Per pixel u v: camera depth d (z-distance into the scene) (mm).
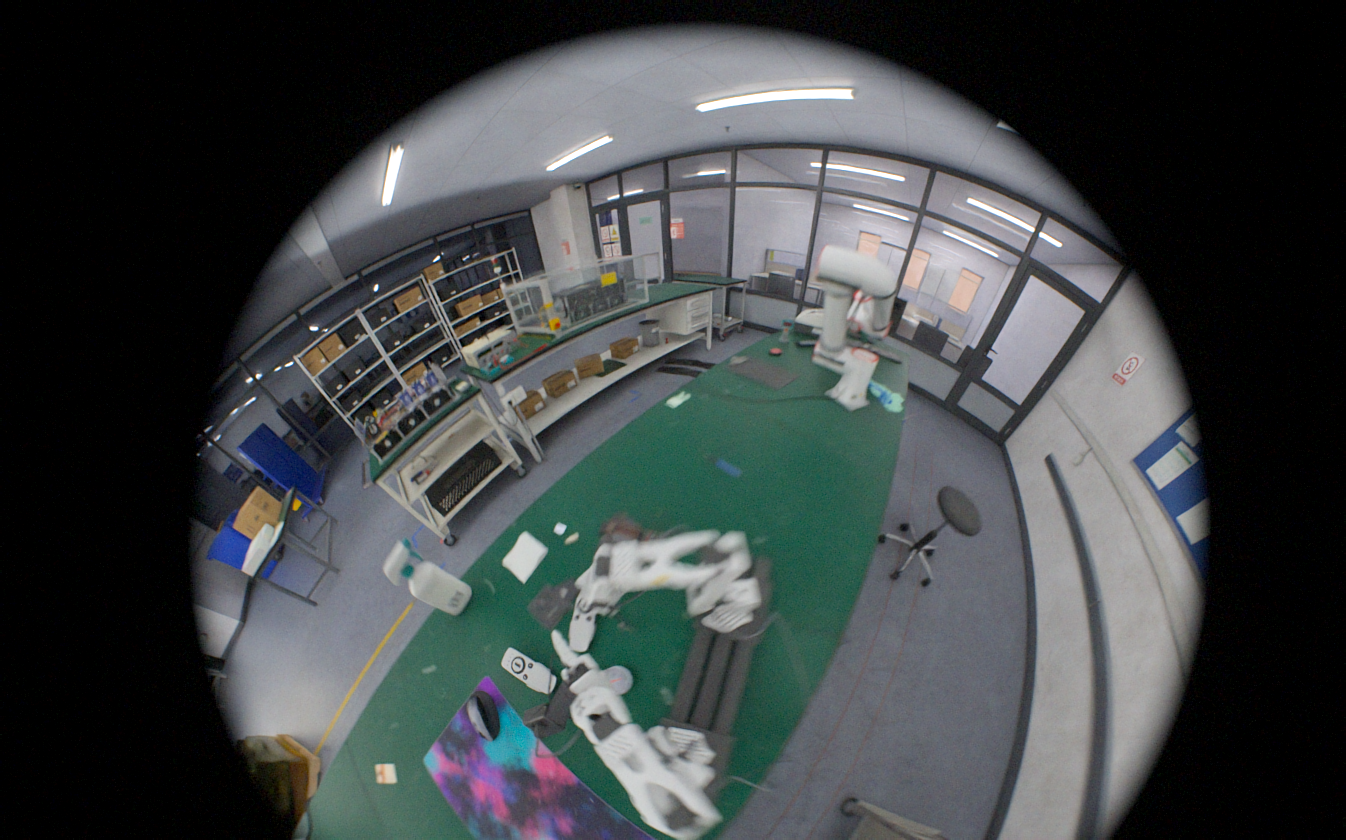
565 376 2029
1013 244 1258
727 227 2431
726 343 3139
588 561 635
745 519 696
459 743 384
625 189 3205
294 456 1626
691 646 535
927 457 2042
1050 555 1163
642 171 2215
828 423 925
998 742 821
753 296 3119
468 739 393
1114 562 569
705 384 1053
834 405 997
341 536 1609
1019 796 529
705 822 208
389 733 351
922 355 2374
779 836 778
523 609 566
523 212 2914
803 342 1328
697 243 4453
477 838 271
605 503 726
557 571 620
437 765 343
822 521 693
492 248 3866
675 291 2188
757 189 2174
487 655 502
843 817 795
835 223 3828
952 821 649
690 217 3936
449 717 412
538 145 863
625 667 510
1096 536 747
